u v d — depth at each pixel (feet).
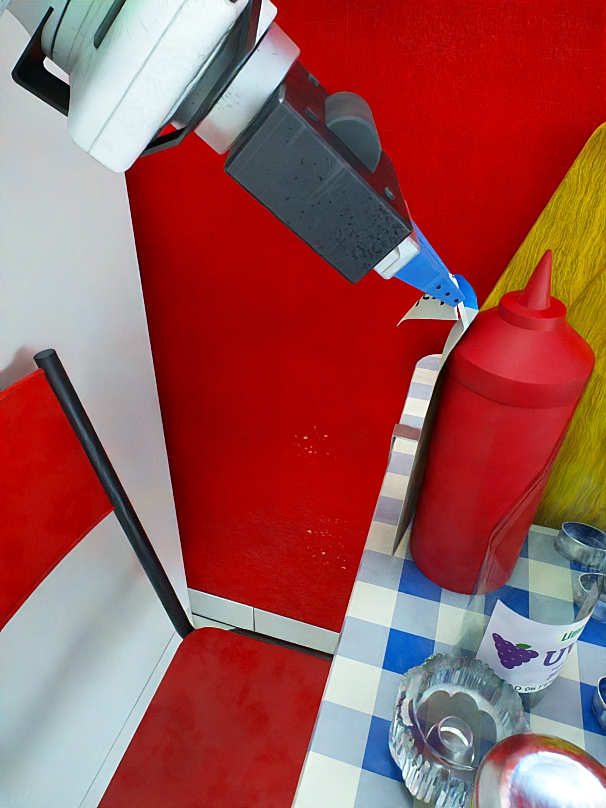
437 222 2.010
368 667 1.195
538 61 1.666
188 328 2.610
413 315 1.104
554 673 1.047
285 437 2.810
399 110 1.848
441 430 1.171
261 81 0.740
